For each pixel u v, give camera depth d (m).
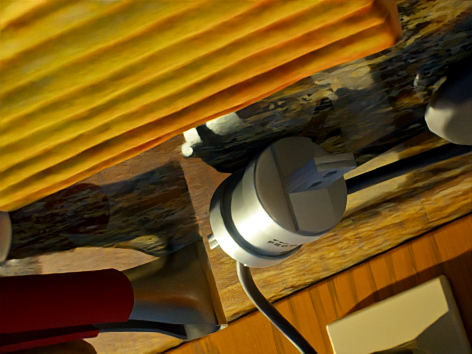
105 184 0.374
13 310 0.407
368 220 0.529
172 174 0.384
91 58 0.219
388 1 0.242
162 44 0.220
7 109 0.228
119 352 0.667
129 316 0.445
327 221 0.373
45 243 0.418
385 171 0.436
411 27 0.321
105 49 0.217
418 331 0.584
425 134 0.424
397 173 0.434
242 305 0.637
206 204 0.429
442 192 0.518
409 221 0.556
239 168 0.399
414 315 0.586
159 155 0.362
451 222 0.580
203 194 0.416
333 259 0.589
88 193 0.378
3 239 0.321
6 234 0.321
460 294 0.575
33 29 0.200
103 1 0.197
